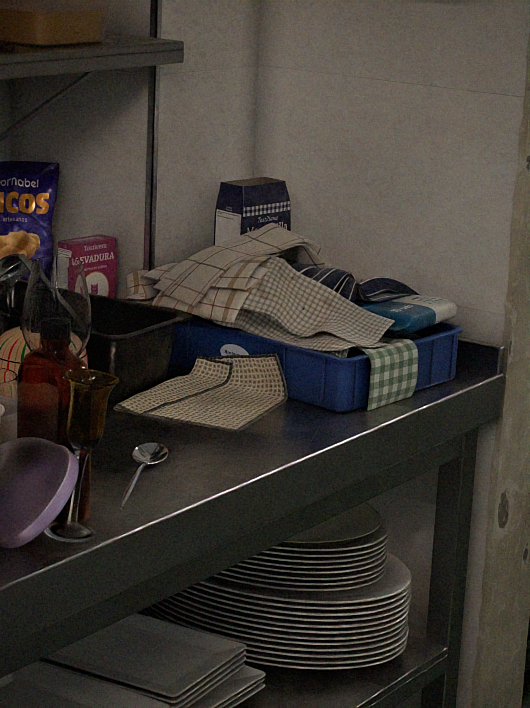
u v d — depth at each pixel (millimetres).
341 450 2156
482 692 2648
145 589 1916
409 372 2329
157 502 1918
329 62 2580
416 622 2683
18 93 2612
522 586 2697
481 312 2512
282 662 2447
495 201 2465
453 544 2524
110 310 2387
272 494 2044
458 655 2597
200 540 1939
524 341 2535
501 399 2520
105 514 1875
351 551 2437
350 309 2363
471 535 2595
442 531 2531
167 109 2494
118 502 1913
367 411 2282
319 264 2441
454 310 2432
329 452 2133
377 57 2531
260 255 2393
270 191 2547
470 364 2505
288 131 2646
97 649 2356
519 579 2682
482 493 2570
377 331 2316
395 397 2324
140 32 2456
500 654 2677
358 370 2265
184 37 2495
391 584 2487
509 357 2511
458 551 2530
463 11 2437
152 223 2514
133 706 2149
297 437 2163
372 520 2504
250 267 2344
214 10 2540
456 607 2560
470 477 2516
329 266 2487
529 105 2405
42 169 2584
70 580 1761
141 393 2269
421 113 2507
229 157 2640
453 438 2457
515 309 2491
